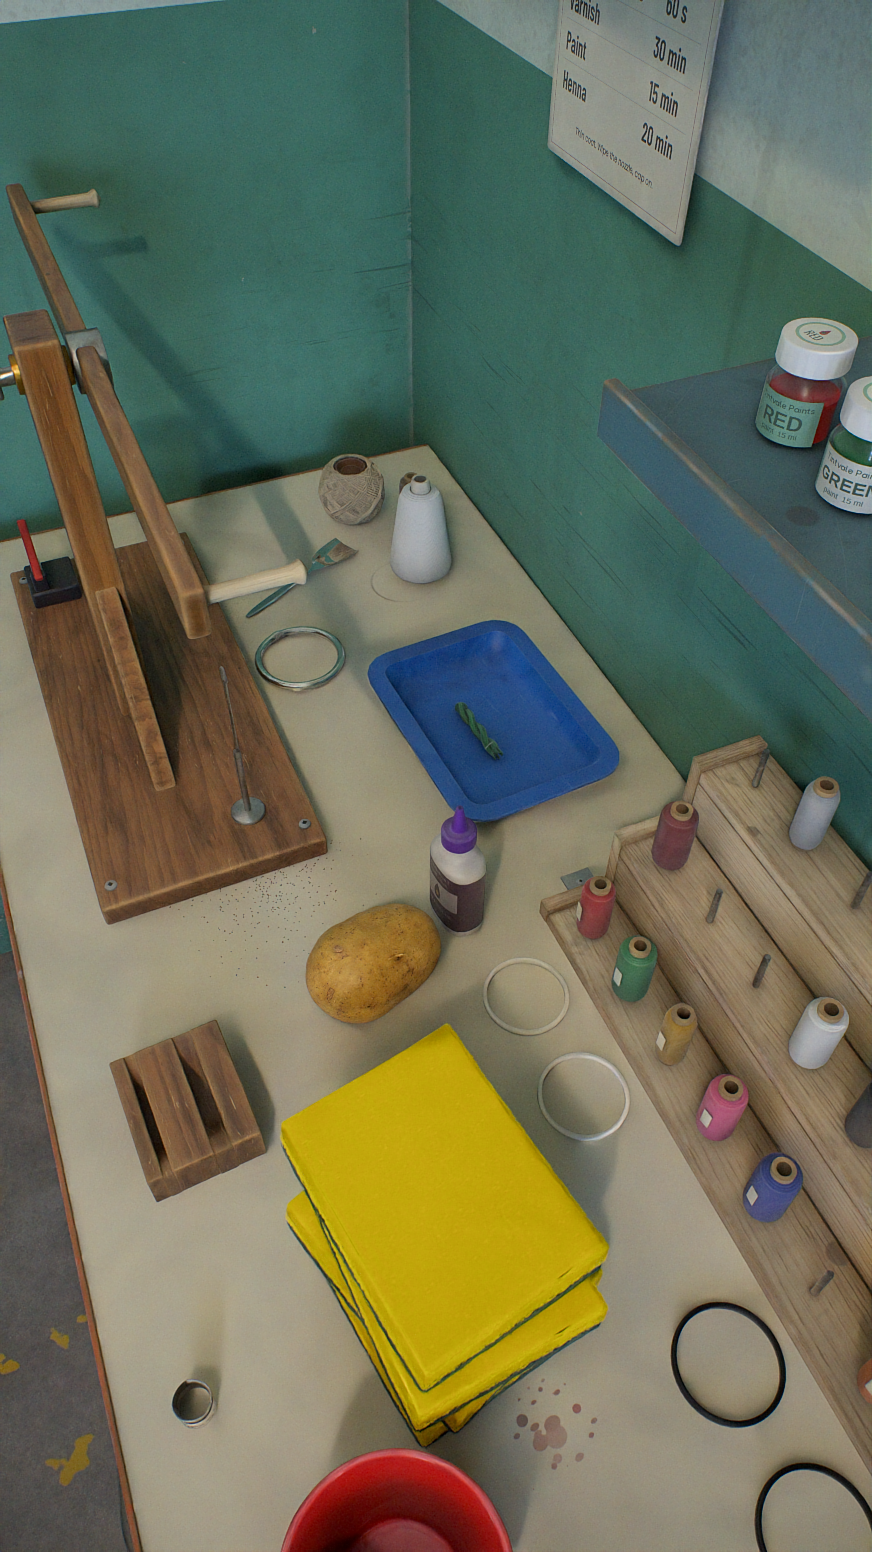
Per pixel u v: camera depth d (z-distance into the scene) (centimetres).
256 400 121.6
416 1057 61.7
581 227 83.9
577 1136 72.6
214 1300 66.1
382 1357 56.6
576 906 83.9
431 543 107.2
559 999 79.9
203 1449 61.0
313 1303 66.0
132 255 105.6
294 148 104.7
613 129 74.4
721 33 63.6
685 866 79.3
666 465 47.9
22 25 89.7
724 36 63.5
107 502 123.1
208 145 101.5
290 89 101.0
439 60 97.6
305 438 127.5
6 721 98.0
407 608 108.8
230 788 90.1
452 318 111.7
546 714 98.7
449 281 109.7
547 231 88.8
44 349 70.7
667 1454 61.0
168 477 123.9
